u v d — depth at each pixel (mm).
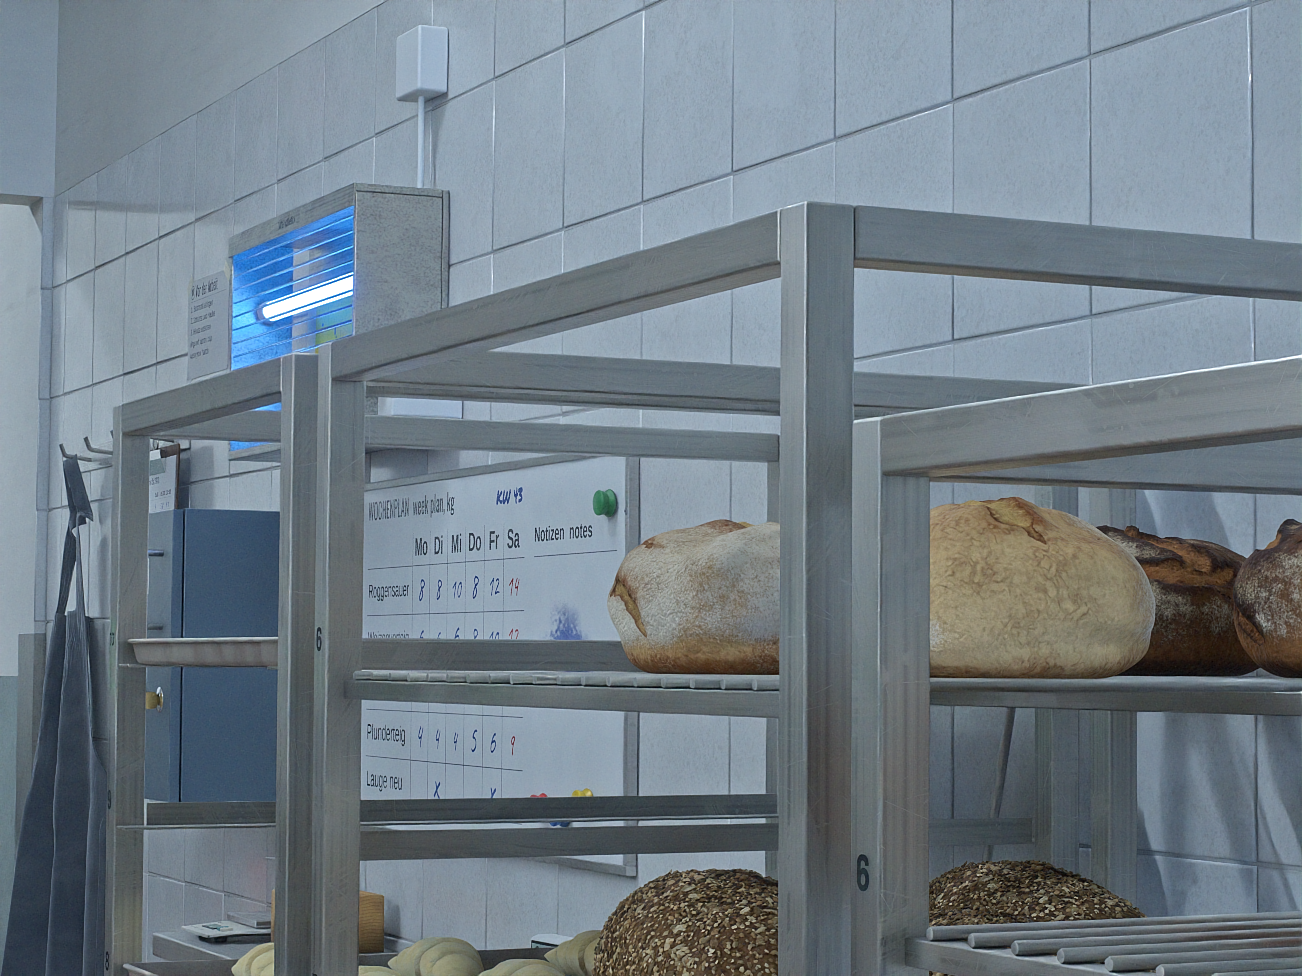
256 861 4046
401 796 3500
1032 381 2060
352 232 3732
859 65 2550
